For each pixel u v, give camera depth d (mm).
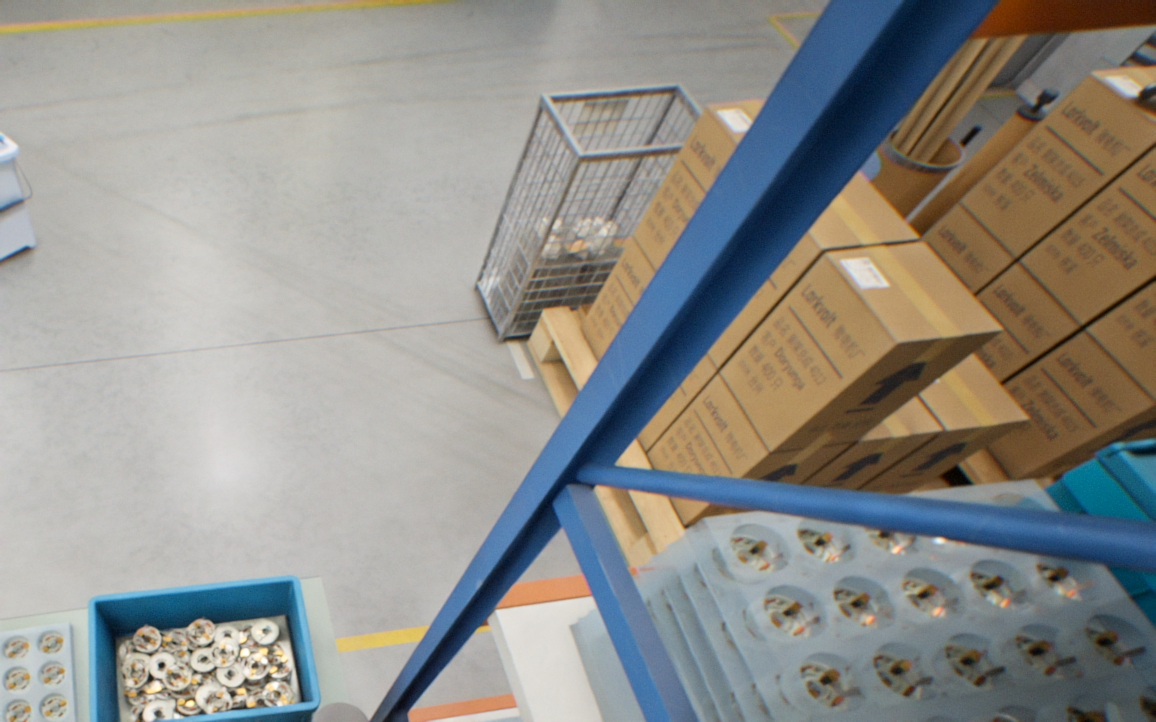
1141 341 1502
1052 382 1666
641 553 1771
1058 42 2727
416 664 716
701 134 1471
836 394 1257
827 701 357
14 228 2288
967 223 1794
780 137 214
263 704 762
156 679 759
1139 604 430
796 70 206
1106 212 1528
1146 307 1486
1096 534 160
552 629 563
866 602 377
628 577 359
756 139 223
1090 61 2648
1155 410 1521
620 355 308
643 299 288
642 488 323
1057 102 2608
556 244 1932
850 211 1289
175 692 754
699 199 1505
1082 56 2668
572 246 1968
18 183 2180
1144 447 425
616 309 1844
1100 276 1553
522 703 544
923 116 1899
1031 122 1867
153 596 732
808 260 1272
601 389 326
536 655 553
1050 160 1609
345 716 598
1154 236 1458
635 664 346
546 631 562
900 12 198
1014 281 1712
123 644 784
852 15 187
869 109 214
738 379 1473
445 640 698
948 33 190
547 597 576
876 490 1692
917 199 1966
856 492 222
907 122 1917
